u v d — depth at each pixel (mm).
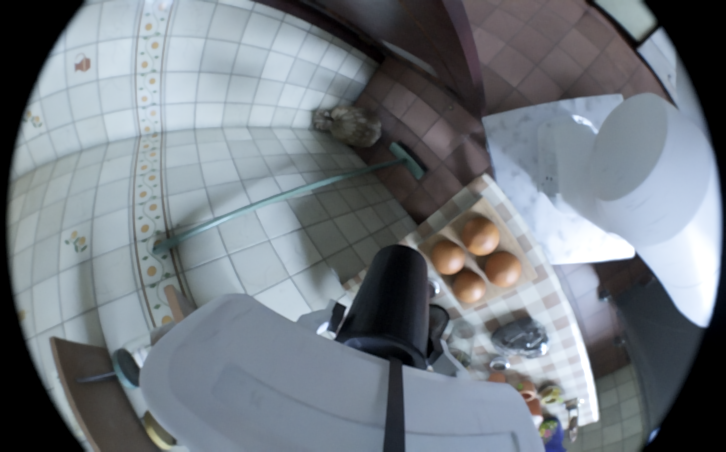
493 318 325
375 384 64
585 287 578
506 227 267
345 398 53
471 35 190
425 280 167
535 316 262
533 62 487
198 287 370
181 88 429
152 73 282
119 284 214
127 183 323
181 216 428
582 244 253
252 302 80
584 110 180
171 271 339
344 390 57
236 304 72
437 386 70
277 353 61
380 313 113
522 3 337
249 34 442
